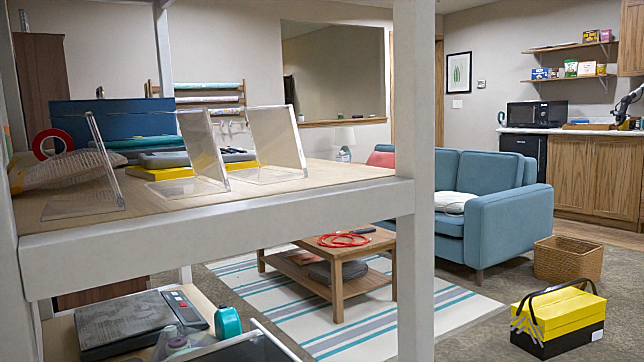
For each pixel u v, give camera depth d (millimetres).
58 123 633
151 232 243
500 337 2276
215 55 4350
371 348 2218
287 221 291
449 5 5486
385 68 5586
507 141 4820
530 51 4836
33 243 216
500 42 5385
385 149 4370
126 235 236
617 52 4334
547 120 4546
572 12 4639
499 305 2623
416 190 358
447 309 2601
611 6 4325
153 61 4035
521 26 5133
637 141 3783
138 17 3920
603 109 4509
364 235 2700
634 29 3932
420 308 377
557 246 3152
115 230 234
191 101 4193
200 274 3350
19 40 2802
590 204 4179
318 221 305
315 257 3195
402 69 351
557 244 3151
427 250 373
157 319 807
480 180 3428
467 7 5645
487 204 2776
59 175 350
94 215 268
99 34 3765
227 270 3397
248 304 2795
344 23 5158
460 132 6067
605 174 4039
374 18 5395
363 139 5522
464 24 5786
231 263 3550
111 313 839
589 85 4593
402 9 343
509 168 3233
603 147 4024
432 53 349
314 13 4918
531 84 5123
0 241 206
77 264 224
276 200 294
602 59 4456
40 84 2893
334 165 450
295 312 2647
